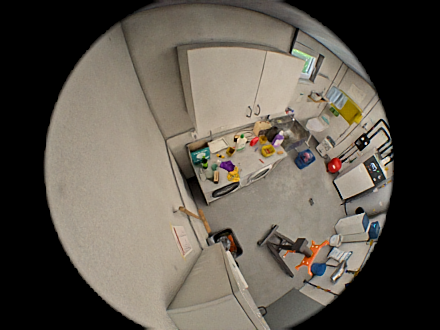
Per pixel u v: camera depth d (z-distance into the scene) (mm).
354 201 1627
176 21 359
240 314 116
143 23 281
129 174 281
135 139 399
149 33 359
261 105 929
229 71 566
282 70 649
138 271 137
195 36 501
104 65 174
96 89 156
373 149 1122
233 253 1554
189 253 481
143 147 474
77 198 86
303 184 2243
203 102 697
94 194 126
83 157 117
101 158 170
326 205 1988
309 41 630
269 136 1508
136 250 170
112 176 197
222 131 1558
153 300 111
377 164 942
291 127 2099
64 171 71
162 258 246
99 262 74
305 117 2238
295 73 697
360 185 1409
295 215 1939
